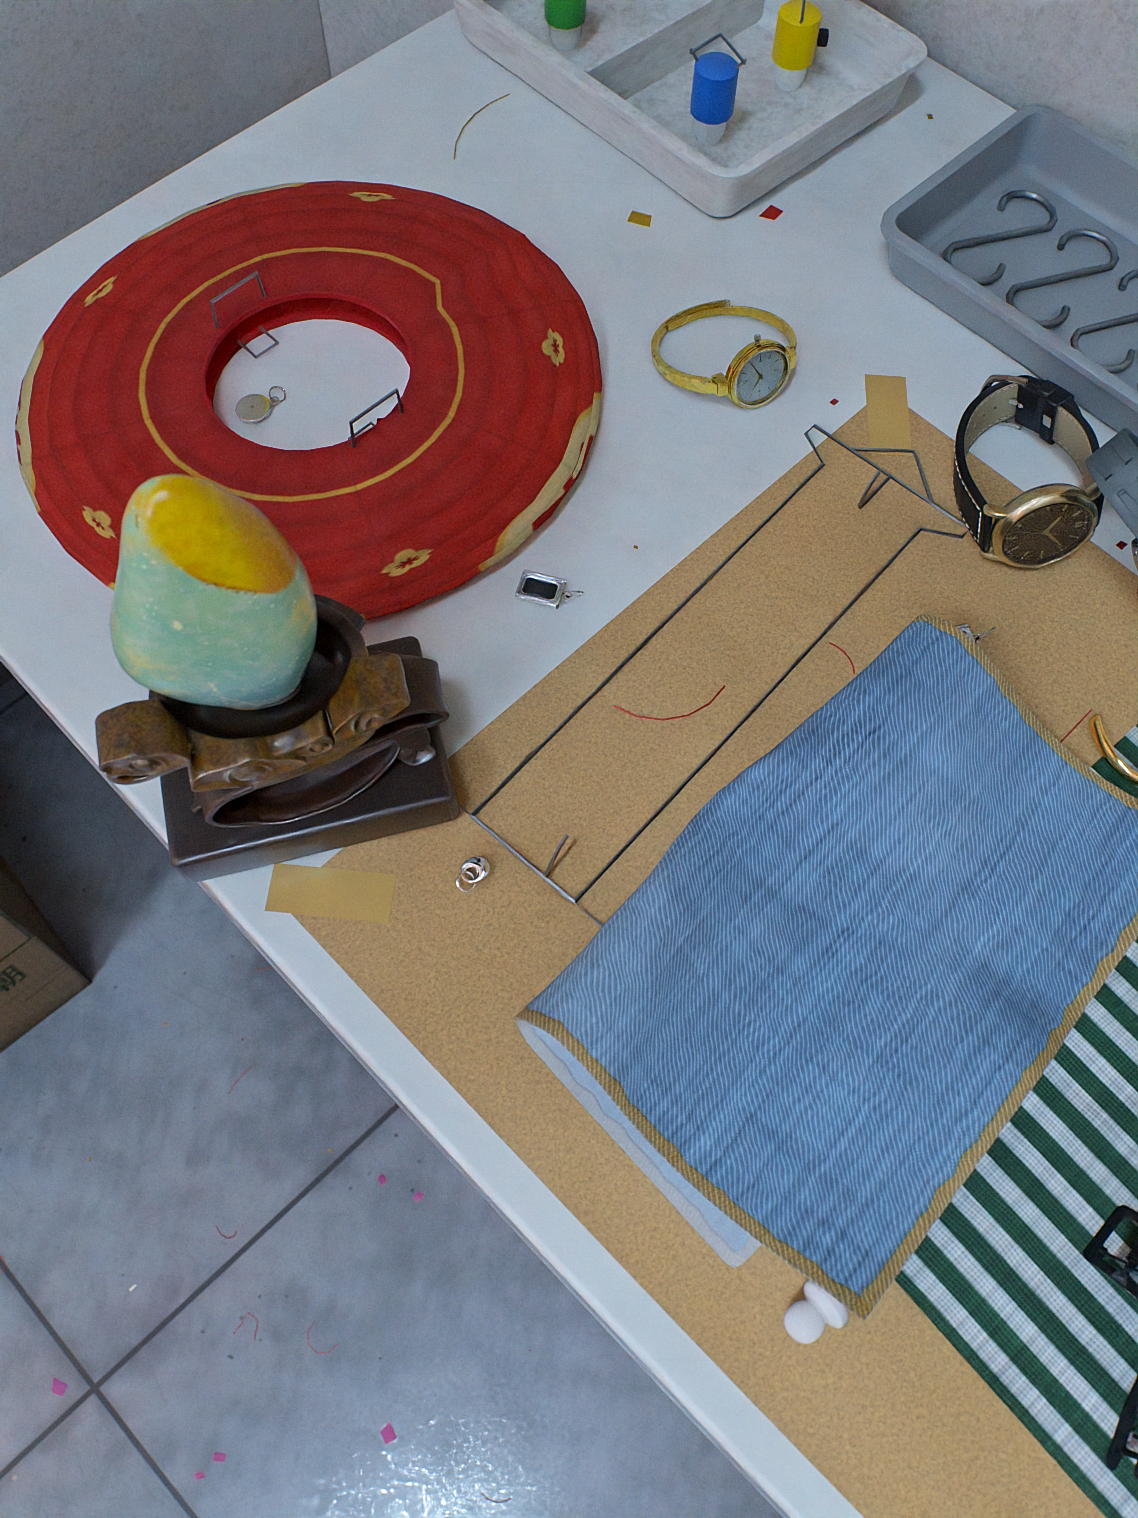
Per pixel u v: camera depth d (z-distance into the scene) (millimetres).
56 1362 1059
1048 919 438
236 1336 1071
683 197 599
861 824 448
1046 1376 379
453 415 520
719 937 428
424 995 431
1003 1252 395
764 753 472
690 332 562
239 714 406
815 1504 366
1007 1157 408
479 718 477
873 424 539
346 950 437
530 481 510
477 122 621
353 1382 1057
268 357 553
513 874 450
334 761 438
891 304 571
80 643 489
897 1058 413
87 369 532
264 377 548
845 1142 404
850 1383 380
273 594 344
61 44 912
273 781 408
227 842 432
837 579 505
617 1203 402
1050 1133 411
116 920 1230
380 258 559
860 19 614
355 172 604
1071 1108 415
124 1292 1084
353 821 435
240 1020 1190
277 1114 1153
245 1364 1061
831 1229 389
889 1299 391
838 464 530
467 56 643
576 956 437
